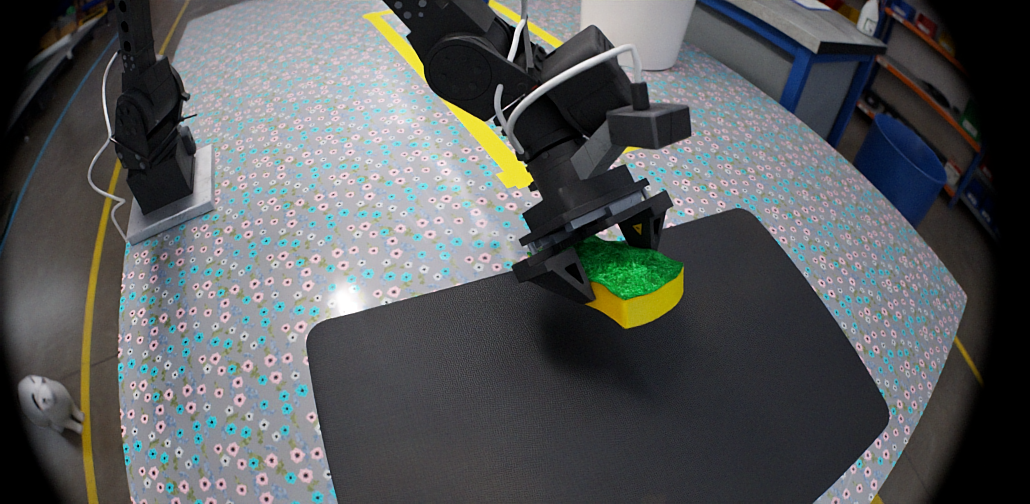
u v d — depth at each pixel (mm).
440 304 451
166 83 416
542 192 378
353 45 863
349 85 742
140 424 331
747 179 611
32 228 1500
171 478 302
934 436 955
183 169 507
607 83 318
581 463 349
